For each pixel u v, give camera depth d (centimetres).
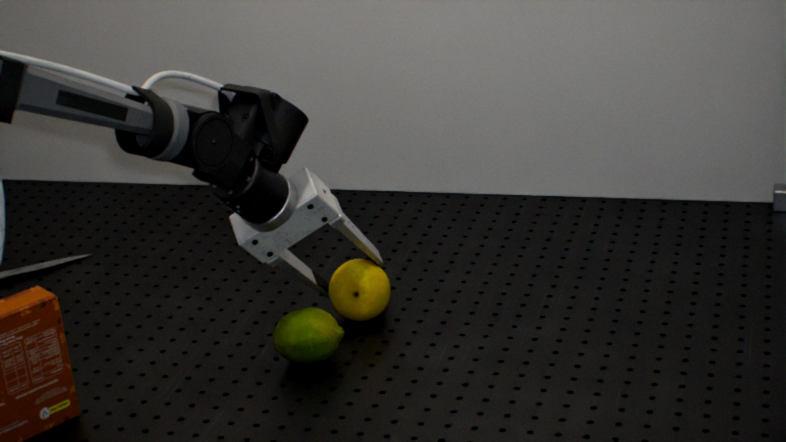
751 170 161.8
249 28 172.0
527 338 134.8
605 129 164.6
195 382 131.4
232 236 165.5
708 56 157.7
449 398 124.9
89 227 171.9
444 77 167.5
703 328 134.1
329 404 125.5
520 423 119.9
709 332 133.2
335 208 130.4
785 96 157.1
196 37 174.5
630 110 162.8
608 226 159.8
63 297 152.4
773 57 155.7
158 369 134.5
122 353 138.4
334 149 175.6
